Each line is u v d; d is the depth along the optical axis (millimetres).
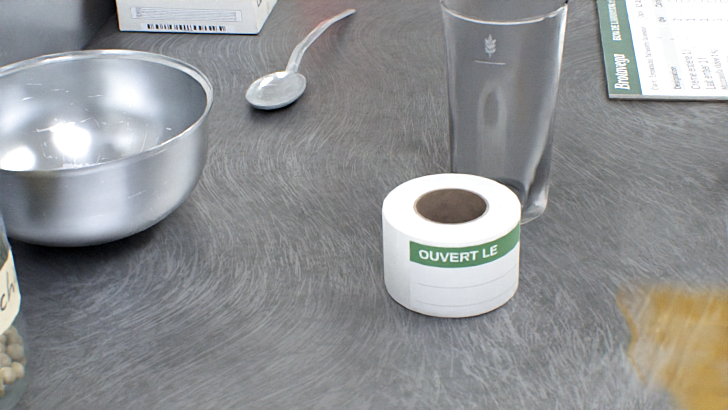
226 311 664
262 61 950
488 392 596
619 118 842
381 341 635
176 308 668
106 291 685
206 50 973
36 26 896
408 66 930
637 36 950
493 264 639
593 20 993
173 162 689
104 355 635
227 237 729
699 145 804
